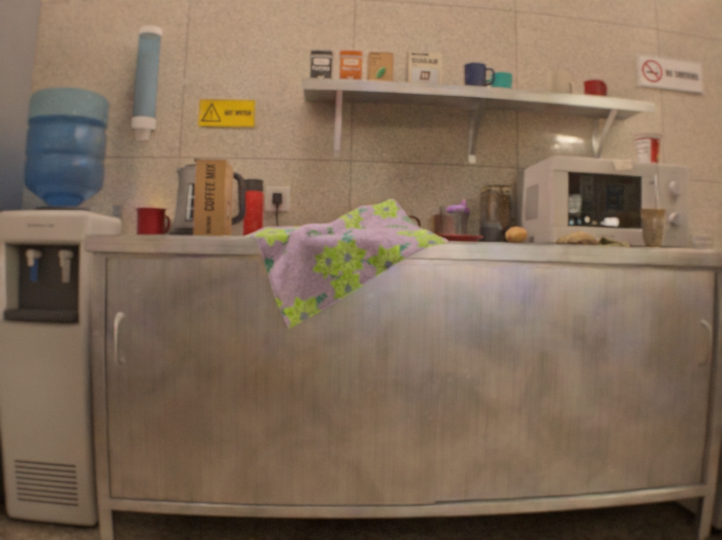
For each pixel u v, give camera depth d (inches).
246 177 84.40
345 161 85.43
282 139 84.74
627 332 66.01
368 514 62.81
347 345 62.76
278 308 62.21
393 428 63.18
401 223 67.45
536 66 87.49
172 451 61.44
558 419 65.45
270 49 84.51
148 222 63.96
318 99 83.89
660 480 66.53
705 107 89.73
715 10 89.93
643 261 63.73
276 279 59.69
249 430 62.05
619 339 65.94
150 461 61.26
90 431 69.45
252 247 60.57
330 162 85.28
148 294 61.17
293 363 62.36
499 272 64.81
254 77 84.37
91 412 69.85
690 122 89.51
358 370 62.87
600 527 74.33
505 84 82.07
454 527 75.89
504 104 83.61
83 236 68.79
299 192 84.98
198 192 62.07
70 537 66.31
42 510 68.41
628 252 63.58
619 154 88.56
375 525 76.39
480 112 82.16
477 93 77.19
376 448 63.06
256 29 84.33
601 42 88.29
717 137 89.92
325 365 62.61
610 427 65.95
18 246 71.95
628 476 66.19
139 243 59.69
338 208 85.40
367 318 62.90
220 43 83.95
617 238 70.57
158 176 83.45
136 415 61.13
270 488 62.24
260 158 84.53
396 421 63.20
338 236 62.98
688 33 89.49
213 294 61.69
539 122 87.55
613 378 65.92
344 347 62.74
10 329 68.06
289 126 84.80
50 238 68.45
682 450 66.72
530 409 65.19
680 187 69.86
